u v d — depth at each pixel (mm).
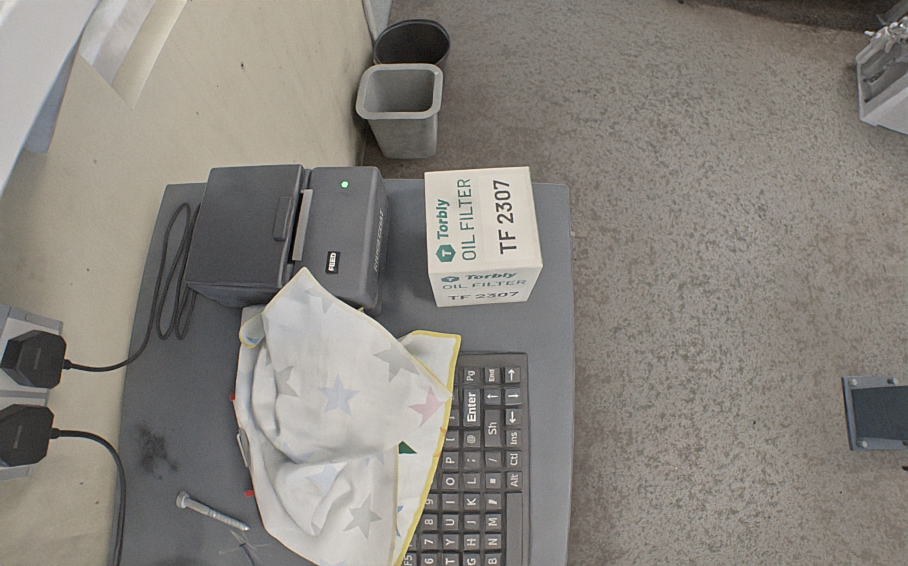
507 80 1789
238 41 704
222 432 418
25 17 123
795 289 1451
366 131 1722
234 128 739
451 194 372
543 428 409
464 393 403
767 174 1612
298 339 397
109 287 450
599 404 1376
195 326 455
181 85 561
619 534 1236
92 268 419
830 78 1785
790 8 1957
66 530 355
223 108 692
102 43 455
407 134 1516
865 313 1398
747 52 1838
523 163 1658
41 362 293
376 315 451
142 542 378
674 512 1243
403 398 399
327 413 404
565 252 463
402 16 1946
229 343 448
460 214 366
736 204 1573
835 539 1153
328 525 375
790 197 1574
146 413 425
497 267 351
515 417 394
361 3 1476
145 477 402
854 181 1589
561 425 409
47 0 129
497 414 396
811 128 1685
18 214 315
